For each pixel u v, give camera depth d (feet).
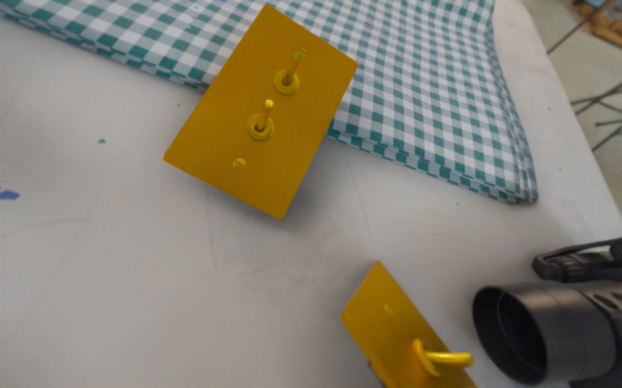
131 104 0.531
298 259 0.480
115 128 0.499
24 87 0.486
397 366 0.317
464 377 0.441
